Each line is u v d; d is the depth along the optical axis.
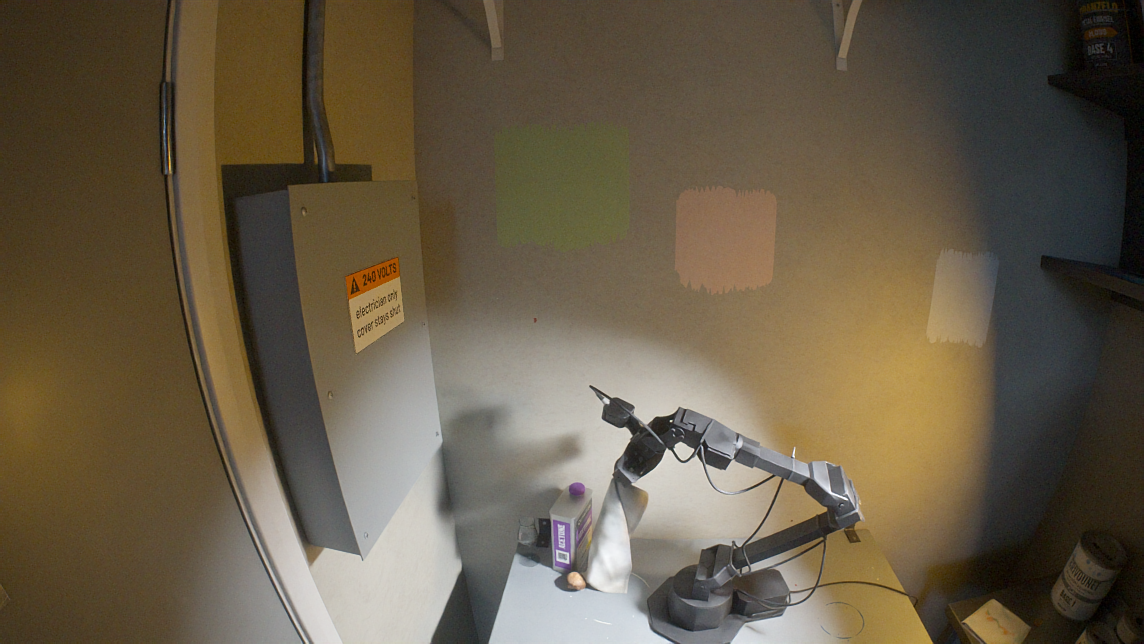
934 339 0.896
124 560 0.271
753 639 0.788
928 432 0.963
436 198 0.928
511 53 0.827
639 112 0.840
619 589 0.953
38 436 0.206
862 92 0.769
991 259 0.823
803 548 1.024
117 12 0.228
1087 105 0.654
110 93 0.249
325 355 0.493
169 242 0.349
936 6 0.677
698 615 0.805
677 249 0.910
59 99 0.199
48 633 0.170
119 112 0.264
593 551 0.950
